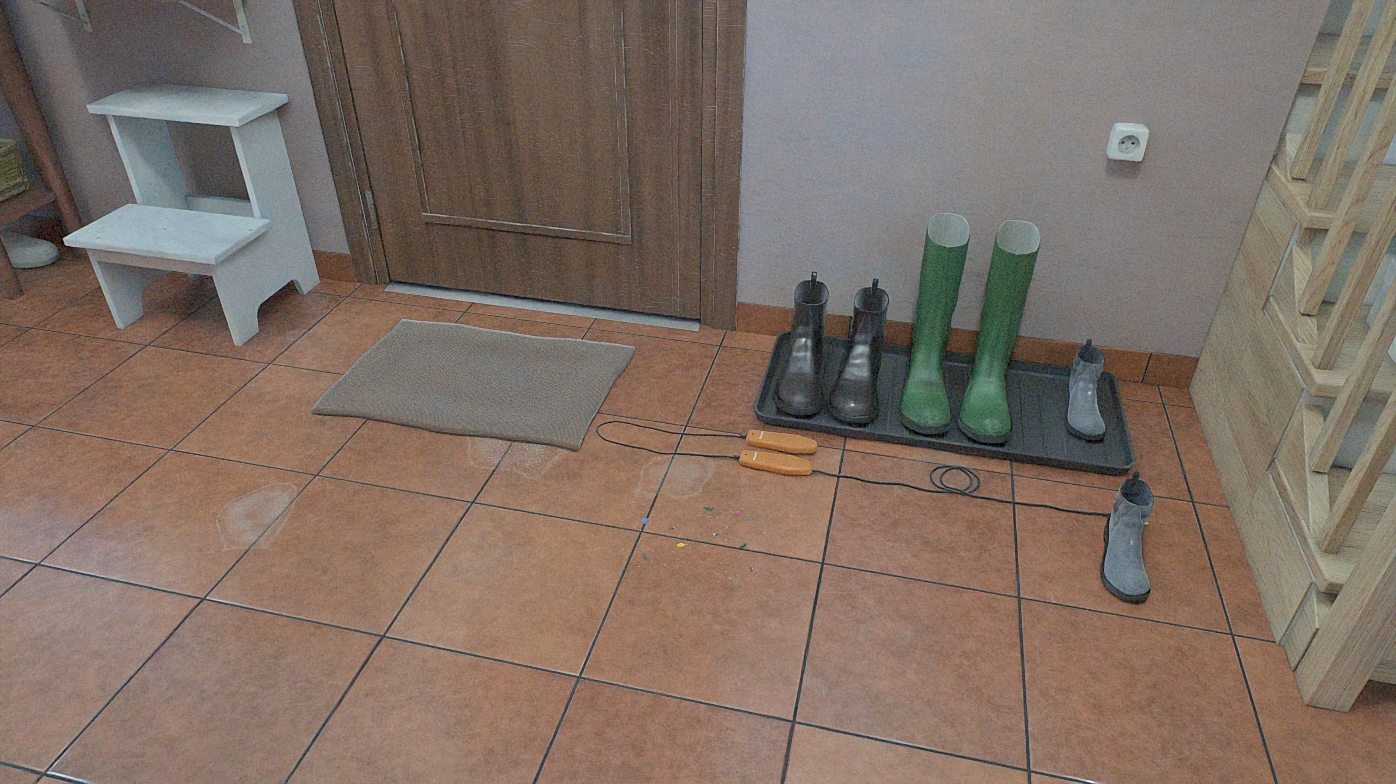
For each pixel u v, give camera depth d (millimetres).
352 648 1467
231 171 2389
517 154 2172
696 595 1564
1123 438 1904
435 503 1753
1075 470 1843
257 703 1382
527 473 1827
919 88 1871
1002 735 1343
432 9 2027
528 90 2078
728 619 1521
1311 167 1778
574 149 2130
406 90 2142
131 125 2217
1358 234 1623
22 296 2411
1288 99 1725
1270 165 1800
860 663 1448
